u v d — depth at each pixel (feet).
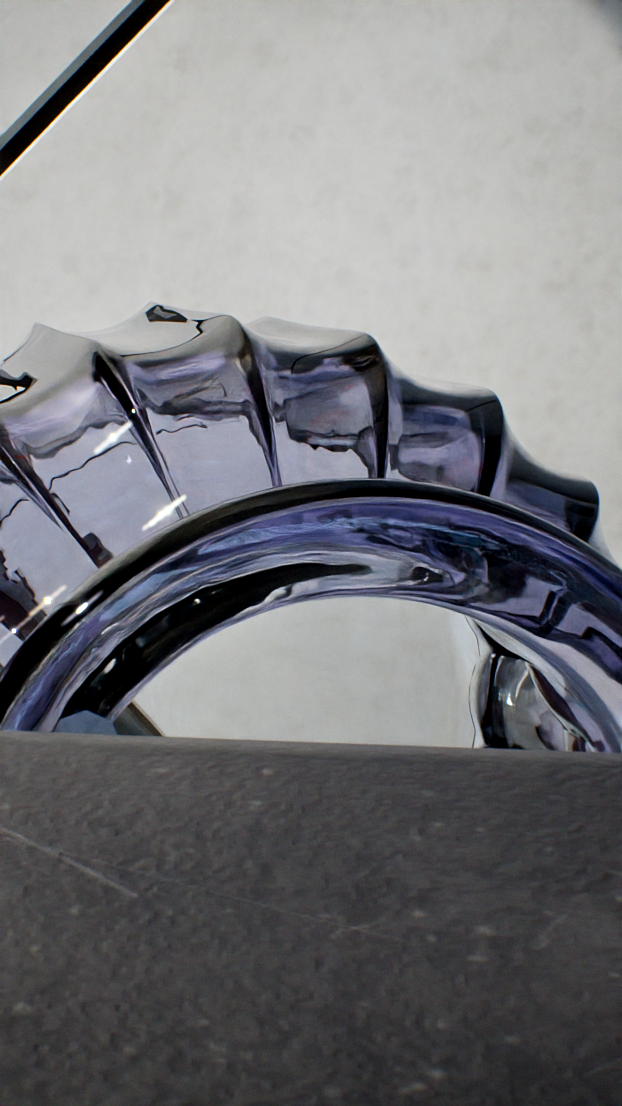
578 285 1.196
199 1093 0.185
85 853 0.222
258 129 1.233
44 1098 0.184
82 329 1.254
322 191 1.225
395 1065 0.190
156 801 0.232
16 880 0.216
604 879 0.220
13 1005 0.196
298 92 1.228
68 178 1.256
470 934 0.210
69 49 1.254
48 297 1.258
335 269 1.224
